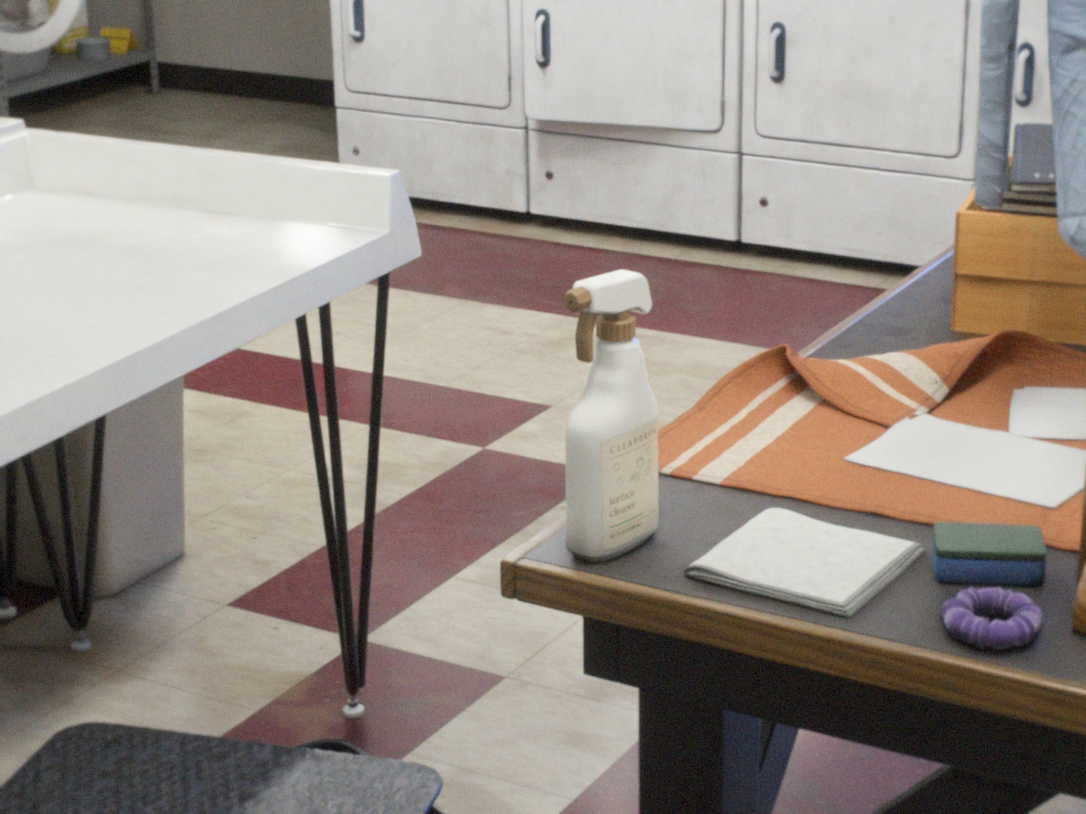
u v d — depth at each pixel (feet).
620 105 20.073
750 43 19.418
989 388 7.726
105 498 13.047
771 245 19.946
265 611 13.079
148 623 12.946
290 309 10.074
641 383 6.321
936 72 18.605
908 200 19.116
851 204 19.405
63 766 8.731
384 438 15.817
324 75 26.566
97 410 8.885
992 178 6.690
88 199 11.504
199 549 13.969
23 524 13.336
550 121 20.725
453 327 18.274
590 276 19.629
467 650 12.544
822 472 7.008
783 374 7.746
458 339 17.967
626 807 10.864
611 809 10.848
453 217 21.637
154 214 11.192
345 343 17.911
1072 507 6.692
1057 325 8.233
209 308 9.642
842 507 6.743
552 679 12.186
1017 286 8.246
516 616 12.962
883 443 7.224
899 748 6.125
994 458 7.083
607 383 6.263
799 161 19.559
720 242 20.631
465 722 11.726
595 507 6.307
